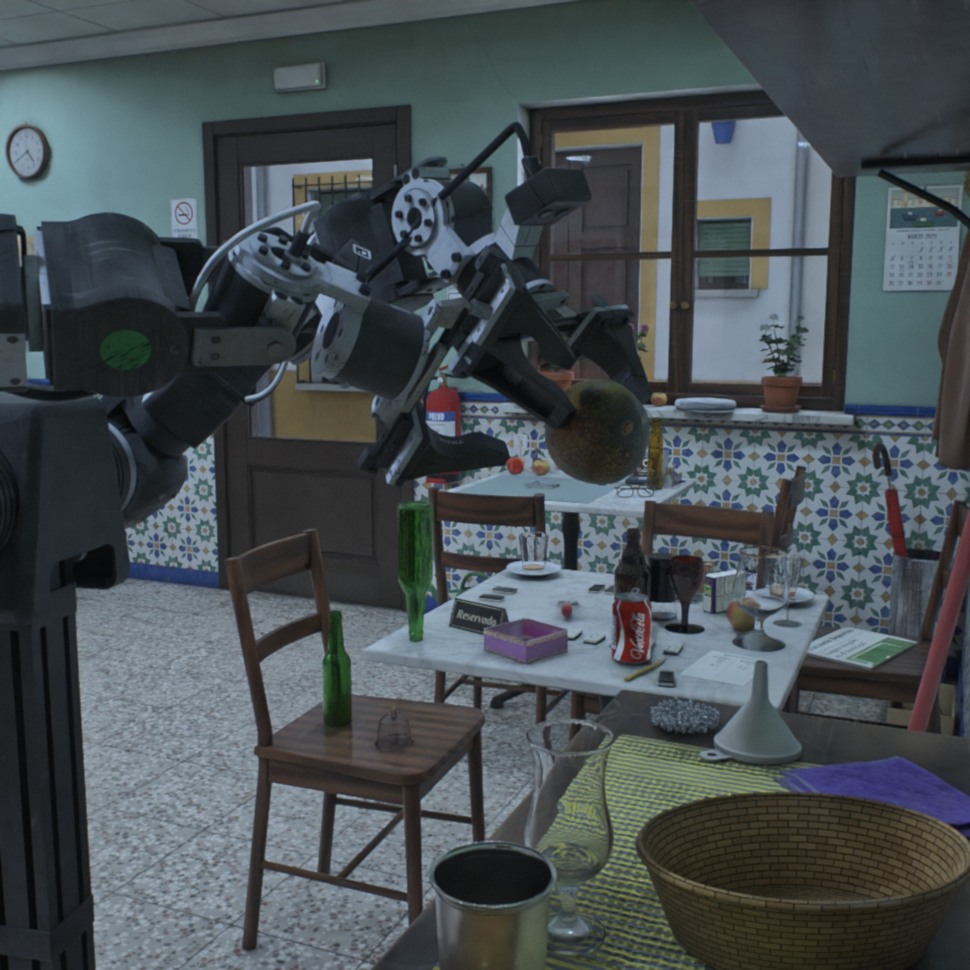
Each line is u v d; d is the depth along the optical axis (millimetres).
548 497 3400
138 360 579
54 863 895
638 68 4091
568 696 3747
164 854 2643
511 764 3176
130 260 583
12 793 870
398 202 792
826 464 4015
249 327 592
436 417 4444
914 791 914
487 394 4511
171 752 3262
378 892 2105
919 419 3865
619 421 695
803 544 4089
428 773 2055
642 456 735
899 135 791
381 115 4528
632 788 931
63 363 565
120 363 577
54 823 890
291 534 5022
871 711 3606
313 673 3985
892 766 964
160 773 3112
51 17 4709
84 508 857
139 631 4516
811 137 800
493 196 4394
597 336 792
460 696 3746
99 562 940
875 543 3983
